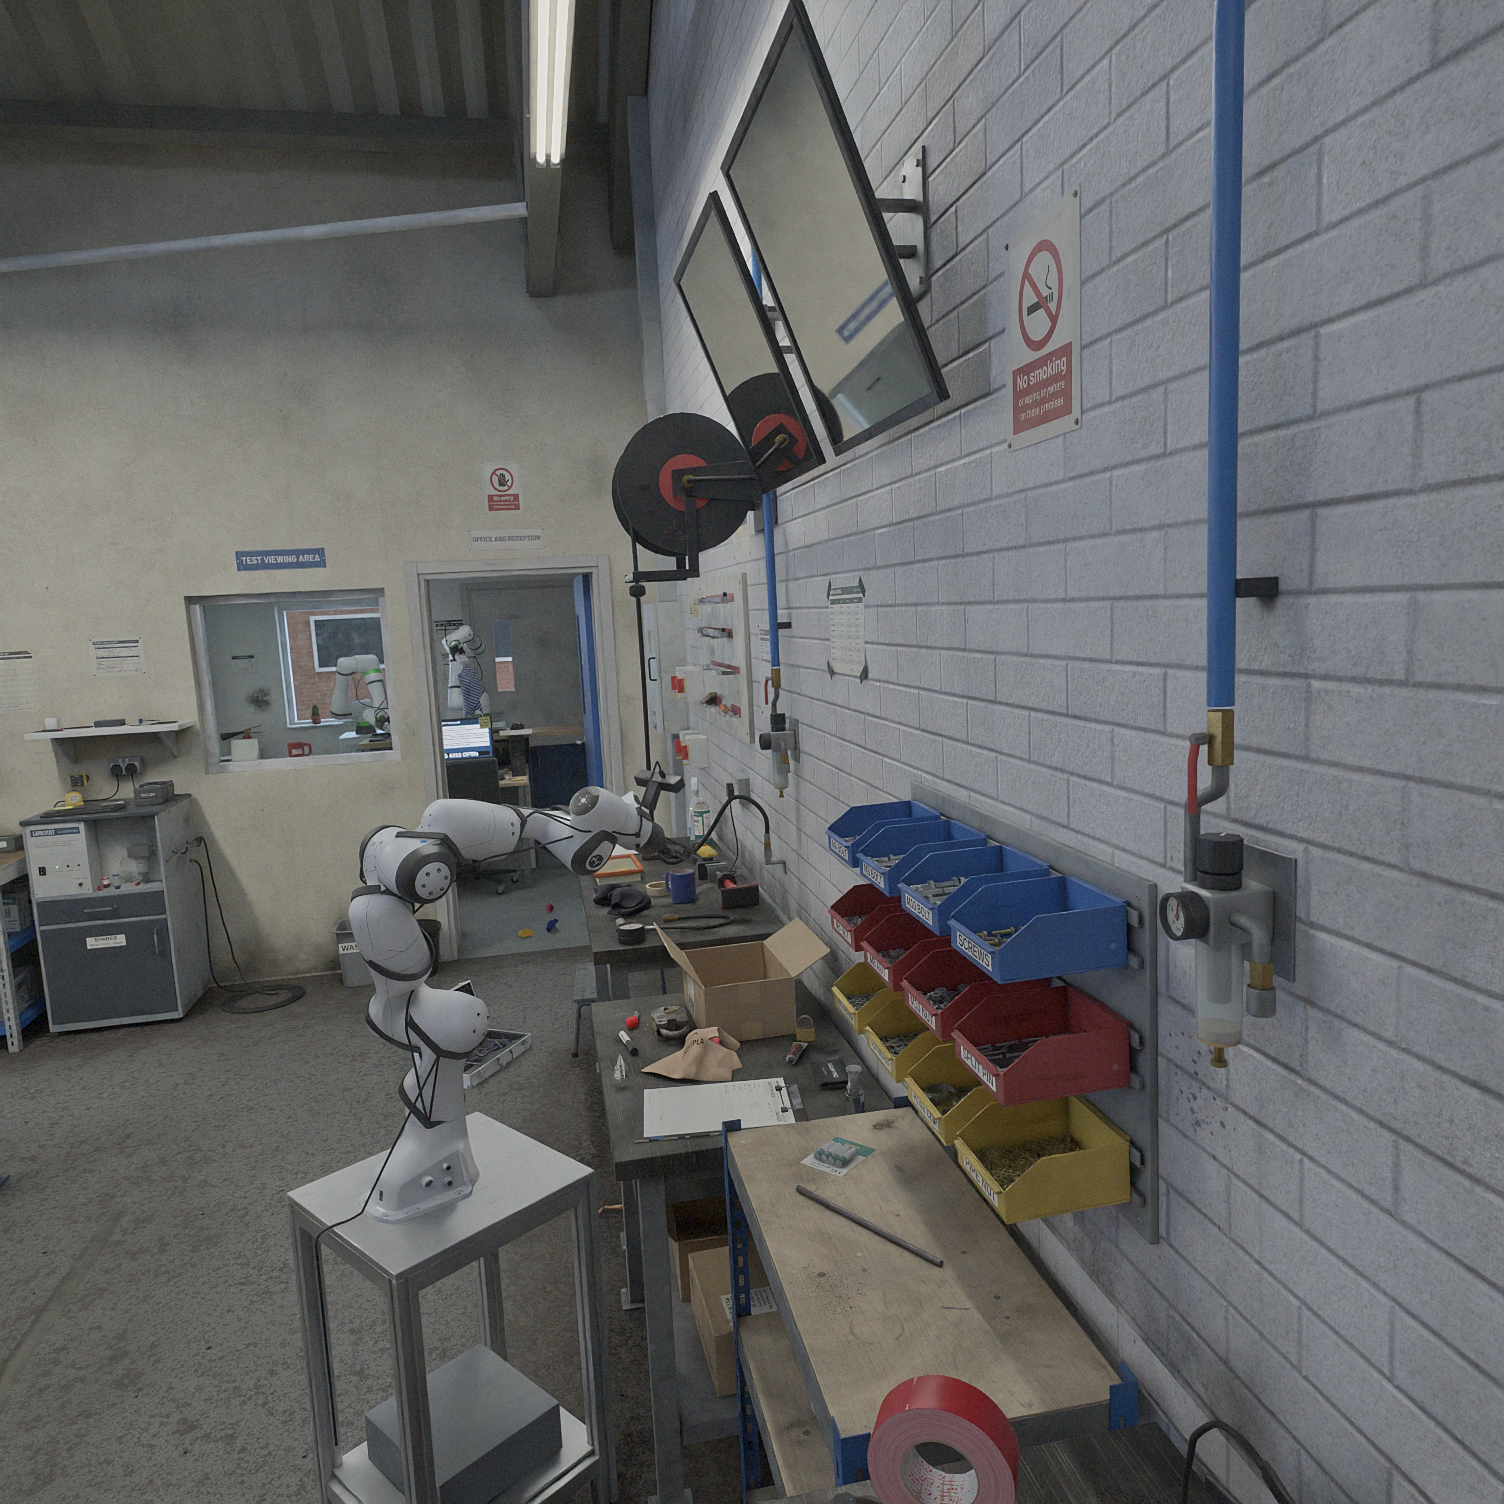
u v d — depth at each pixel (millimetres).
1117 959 1281
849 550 2333
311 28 4814
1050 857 1481
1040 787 1521
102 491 5311
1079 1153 1301
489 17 4864
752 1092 2293
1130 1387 1322
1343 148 897
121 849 5149
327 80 5040
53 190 5123
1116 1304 1422
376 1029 2082
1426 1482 920
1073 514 1373
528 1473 2162
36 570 5297
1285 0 950
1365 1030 945
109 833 5130
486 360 5574
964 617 1742
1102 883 1347
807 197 1715
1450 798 838
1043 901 1416
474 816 2018
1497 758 795
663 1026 2595
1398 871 894
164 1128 4086
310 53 4903
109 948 5070
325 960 5780
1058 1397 1329
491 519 5672
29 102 4906
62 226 5147
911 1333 1455
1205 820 1148
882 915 1857
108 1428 2565
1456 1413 882
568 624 9344
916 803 1960
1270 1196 1091
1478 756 810
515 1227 2025
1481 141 773
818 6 2265
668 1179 2127
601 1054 2543
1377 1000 928
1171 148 1122
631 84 4757
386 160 5376
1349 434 911
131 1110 4257
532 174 4035
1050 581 1446
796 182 1729
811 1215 1744
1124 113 1200
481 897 7201
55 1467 2456
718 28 3248
